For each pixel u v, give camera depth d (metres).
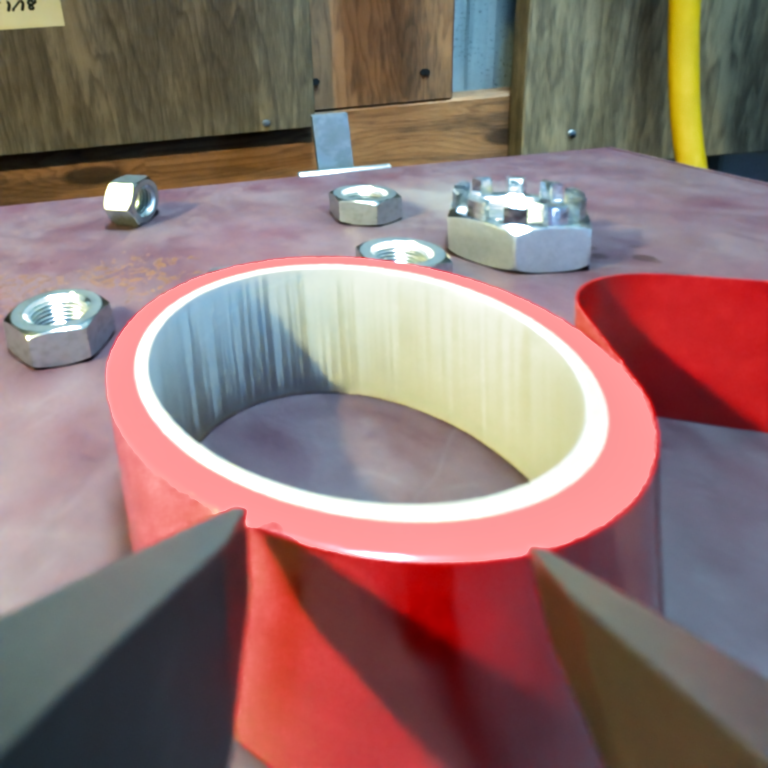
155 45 0.452
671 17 0.445
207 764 0.060
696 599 0.116
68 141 0.464
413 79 0.499
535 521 0.083
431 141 0.516
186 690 0.057
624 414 0.101
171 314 0.141
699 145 0.455
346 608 0.082
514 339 0.132
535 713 0.085
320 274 0.160
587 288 0.144
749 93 0.516
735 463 0.144
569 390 0.116
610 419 0.100
